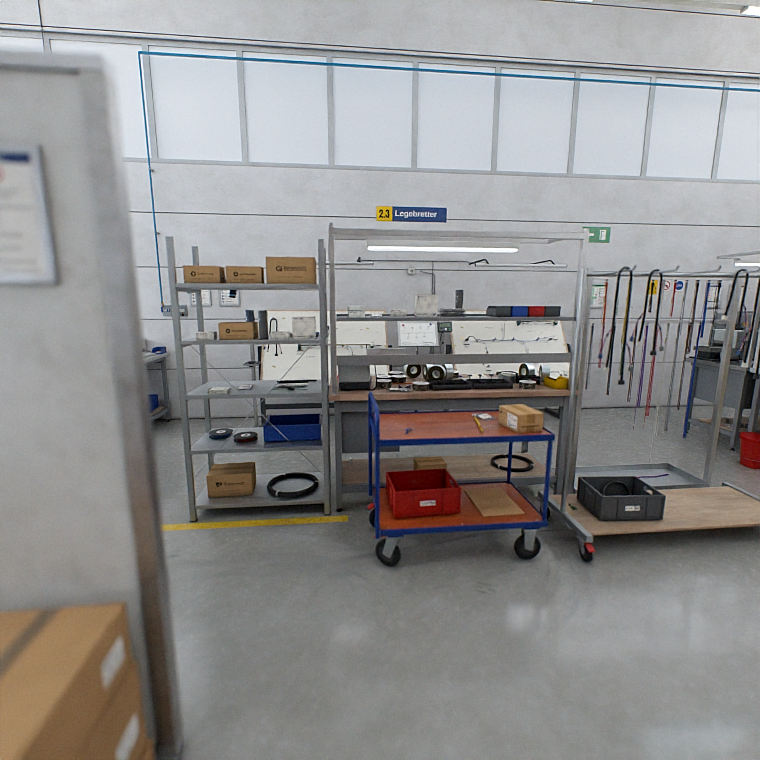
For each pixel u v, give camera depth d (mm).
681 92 5389
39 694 925
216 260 5115
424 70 4893
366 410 2914
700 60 5293
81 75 1013
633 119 5386
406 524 2365
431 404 2957
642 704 1582
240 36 4713
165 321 5180
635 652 1817
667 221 5628
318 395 2820
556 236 2799
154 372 5277
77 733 979
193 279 2627
